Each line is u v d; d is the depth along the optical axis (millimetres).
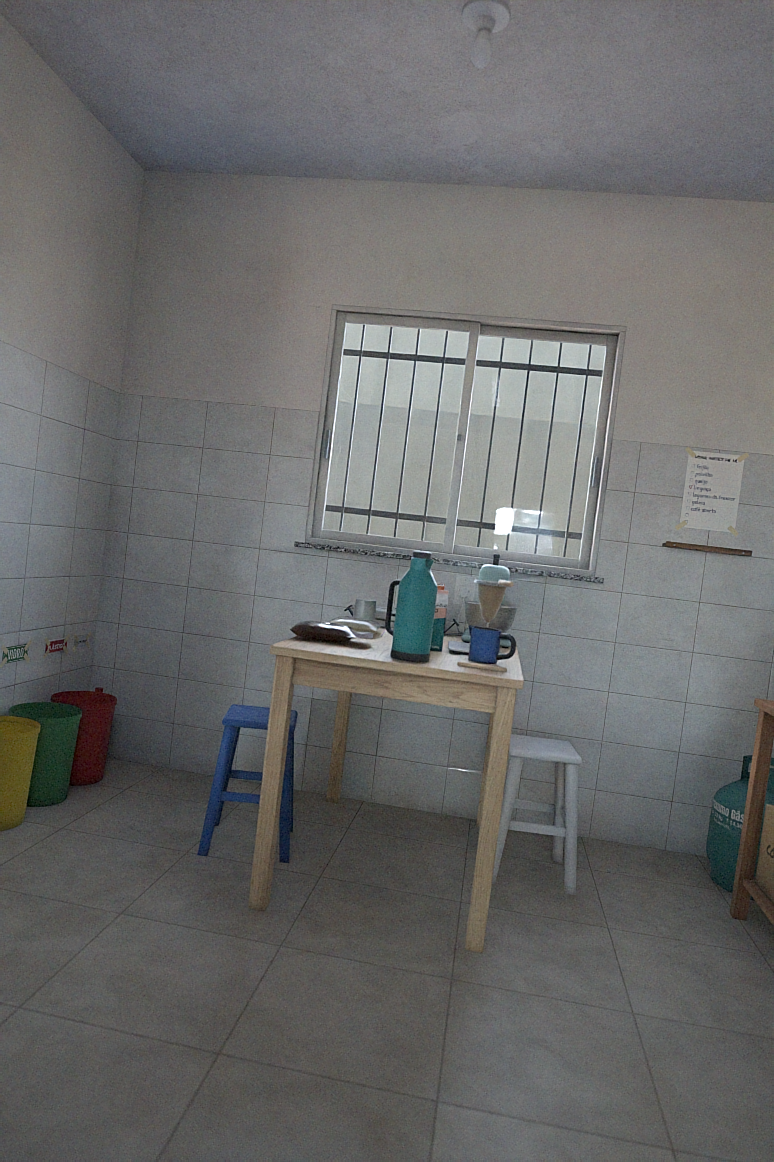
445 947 2086
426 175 3055
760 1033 1837
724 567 2982
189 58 2453
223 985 1787
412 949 2055
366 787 3211
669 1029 1815
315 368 3205
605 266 3024
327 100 2607
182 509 3299
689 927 2375
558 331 3112
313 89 2551
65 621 3120
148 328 3308
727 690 2991
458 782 3154
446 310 3120
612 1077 1615
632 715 3046
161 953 1890
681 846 3031
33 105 2529
